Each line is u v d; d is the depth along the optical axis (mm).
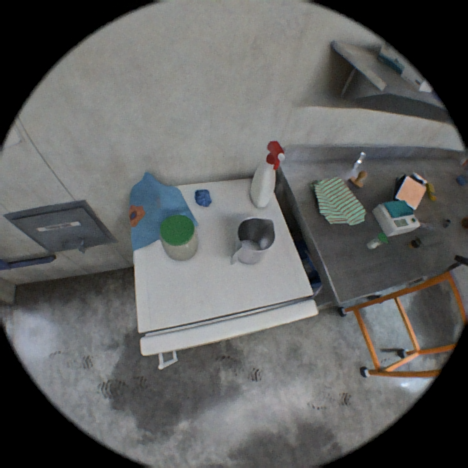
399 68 438
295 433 1139
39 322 1252
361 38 489
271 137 771
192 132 679
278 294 679
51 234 933
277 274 710
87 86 471
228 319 636
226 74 539
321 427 1163
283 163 890
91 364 1194
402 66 427
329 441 1120
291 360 1344
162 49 448
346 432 1149
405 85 417
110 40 395
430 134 915
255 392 1235
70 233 966
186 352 1302
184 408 1153
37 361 1135
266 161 674
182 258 699
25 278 1279
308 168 894
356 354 1395
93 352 1228
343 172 911
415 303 1619
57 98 468
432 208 887
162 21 392
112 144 642
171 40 435
